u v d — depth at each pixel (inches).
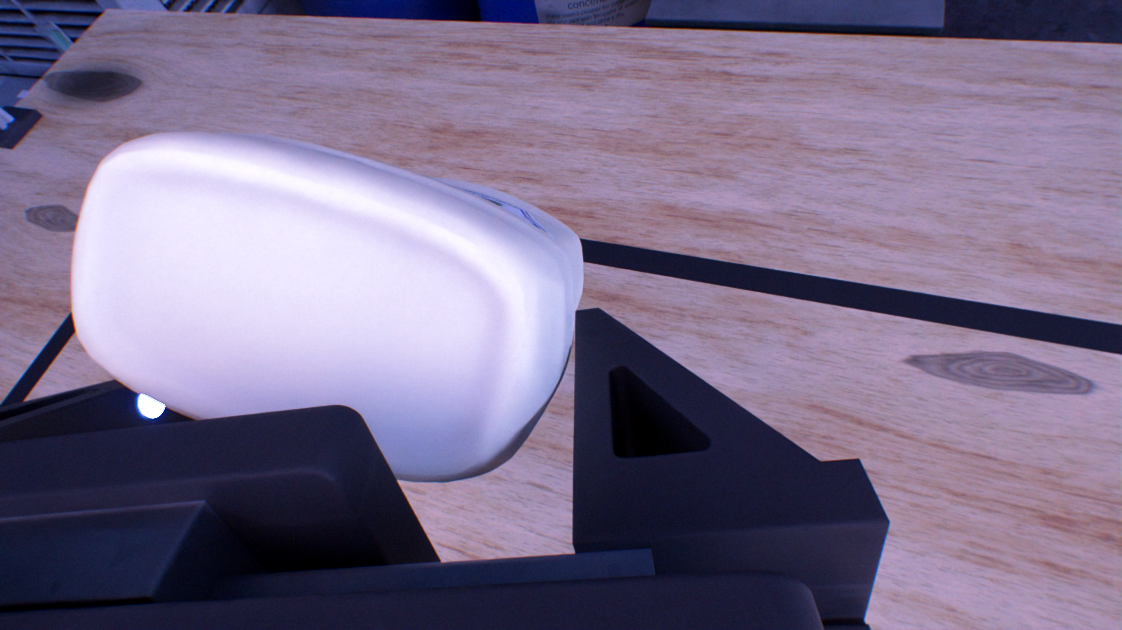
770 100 20.75
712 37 22.88
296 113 25.79
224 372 3.16
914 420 14.75
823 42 21.58
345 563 2.09
